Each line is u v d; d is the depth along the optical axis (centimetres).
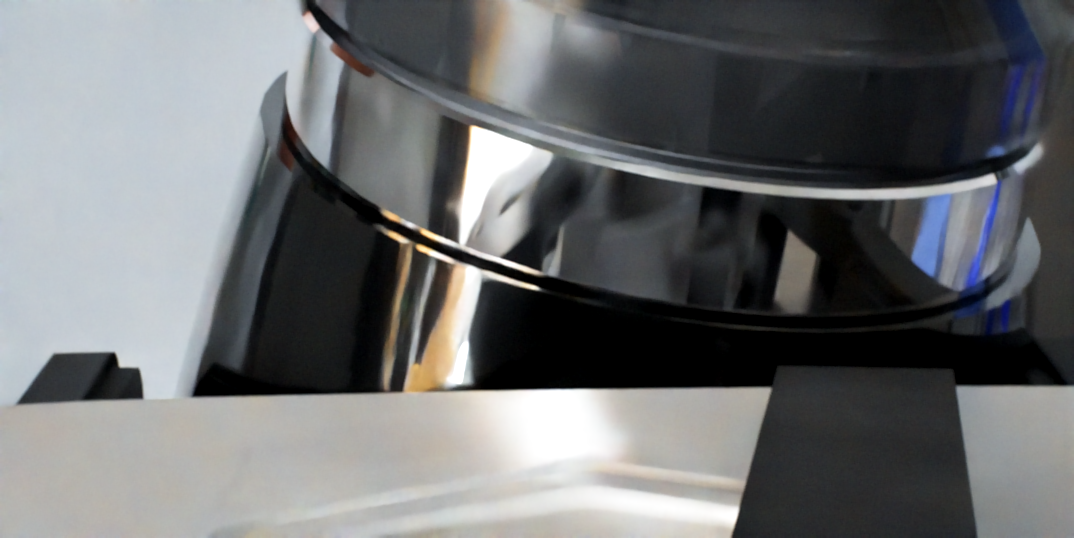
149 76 39.4
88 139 39.2
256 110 39.4
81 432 16.4
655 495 14.7
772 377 20.9
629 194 20.5
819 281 21.0
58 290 38.8
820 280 21.0
